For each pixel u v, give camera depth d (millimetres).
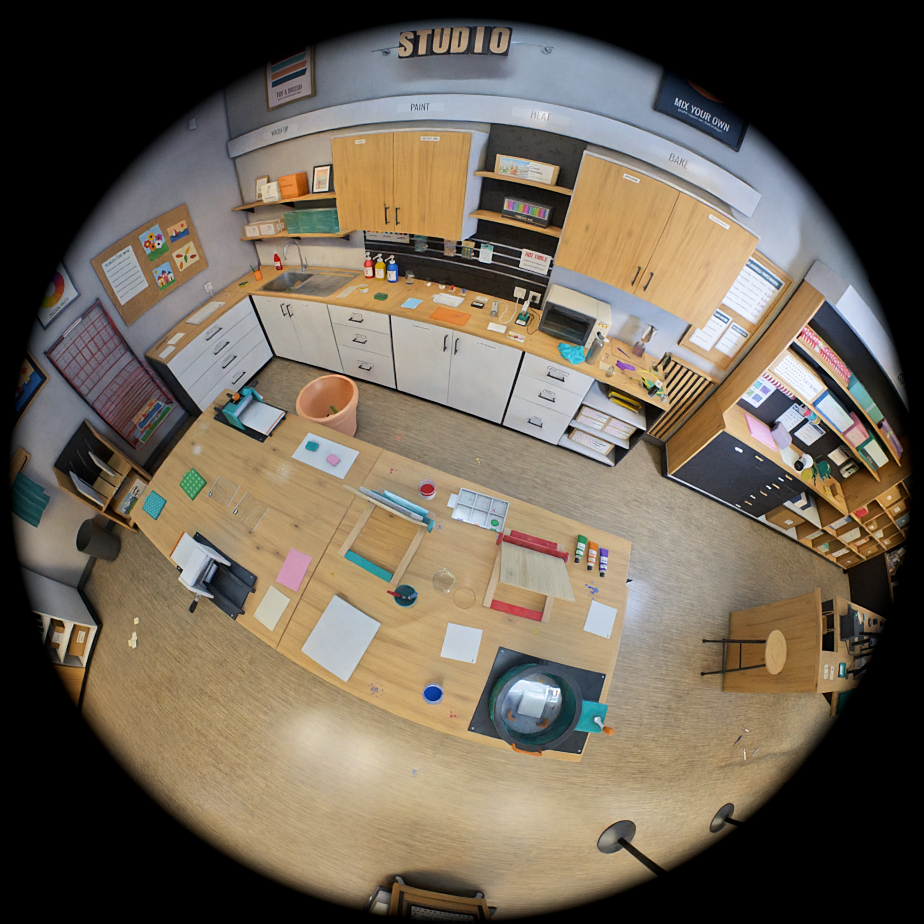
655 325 1758
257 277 2138
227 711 1196
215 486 1106
